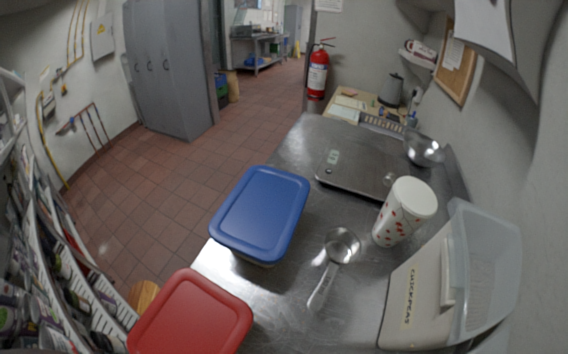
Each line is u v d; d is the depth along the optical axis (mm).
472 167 389
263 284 292
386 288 281
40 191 504
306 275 305
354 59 1255
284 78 3841
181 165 1767
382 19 962
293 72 4259
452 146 532
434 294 149
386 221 299
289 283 295
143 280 944
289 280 298
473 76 379
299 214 297
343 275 304
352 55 1241
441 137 632
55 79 744
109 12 1015
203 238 1243
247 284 290
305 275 305
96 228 1151
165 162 1791
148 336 146
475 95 381
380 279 294
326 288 250
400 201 258
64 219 884
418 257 225
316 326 242
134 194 1465
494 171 278
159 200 1444
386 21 959
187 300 194
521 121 144
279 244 259
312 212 403
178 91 1609
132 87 1989
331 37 1210
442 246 158
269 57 4341
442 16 532
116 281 896
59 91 907
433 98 756
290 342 223
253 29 3200
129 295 843
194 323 174
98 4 702
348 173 462
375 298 269
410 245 341
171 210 1385
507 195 209
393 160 511
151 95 1754
